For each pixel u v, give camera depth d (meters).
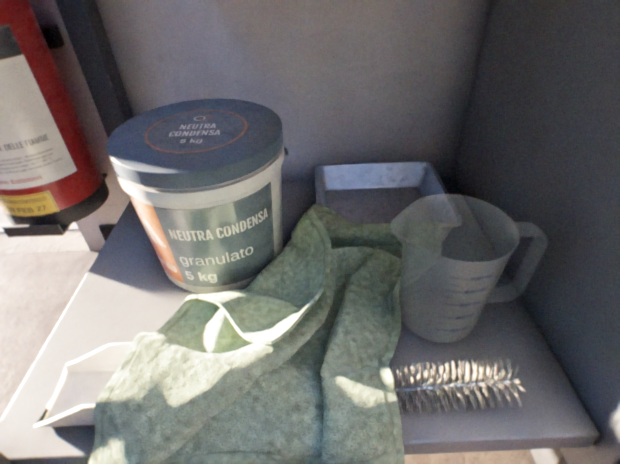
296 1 0.601
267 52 0.646
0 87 0.506
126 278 0.580
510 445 0.401
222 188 0.434
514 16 0.529
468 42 0.645
